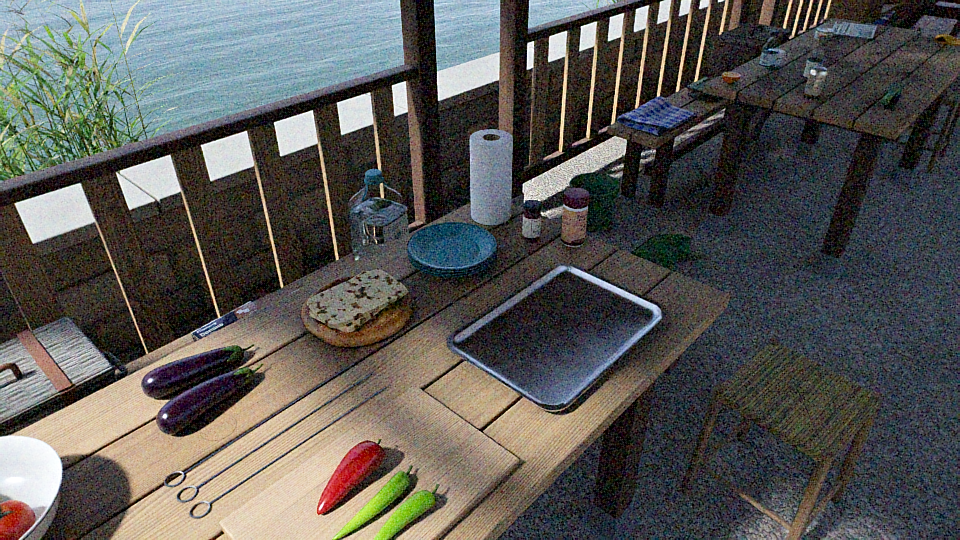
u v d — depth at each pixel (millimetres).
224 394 1186
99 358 1445
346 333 1324
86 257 2195
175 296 2503
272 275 2800
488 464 1065
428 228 1651
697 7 3942
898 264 2943
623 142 4099
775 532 1816
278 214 2244
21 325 2133
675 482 1955
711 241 3108
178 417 1119
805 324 2584
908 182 3589
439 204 2804
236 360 1282
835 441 1550
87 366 1424
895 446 2070
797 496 1914
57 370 1407
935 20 6767
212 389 1172
